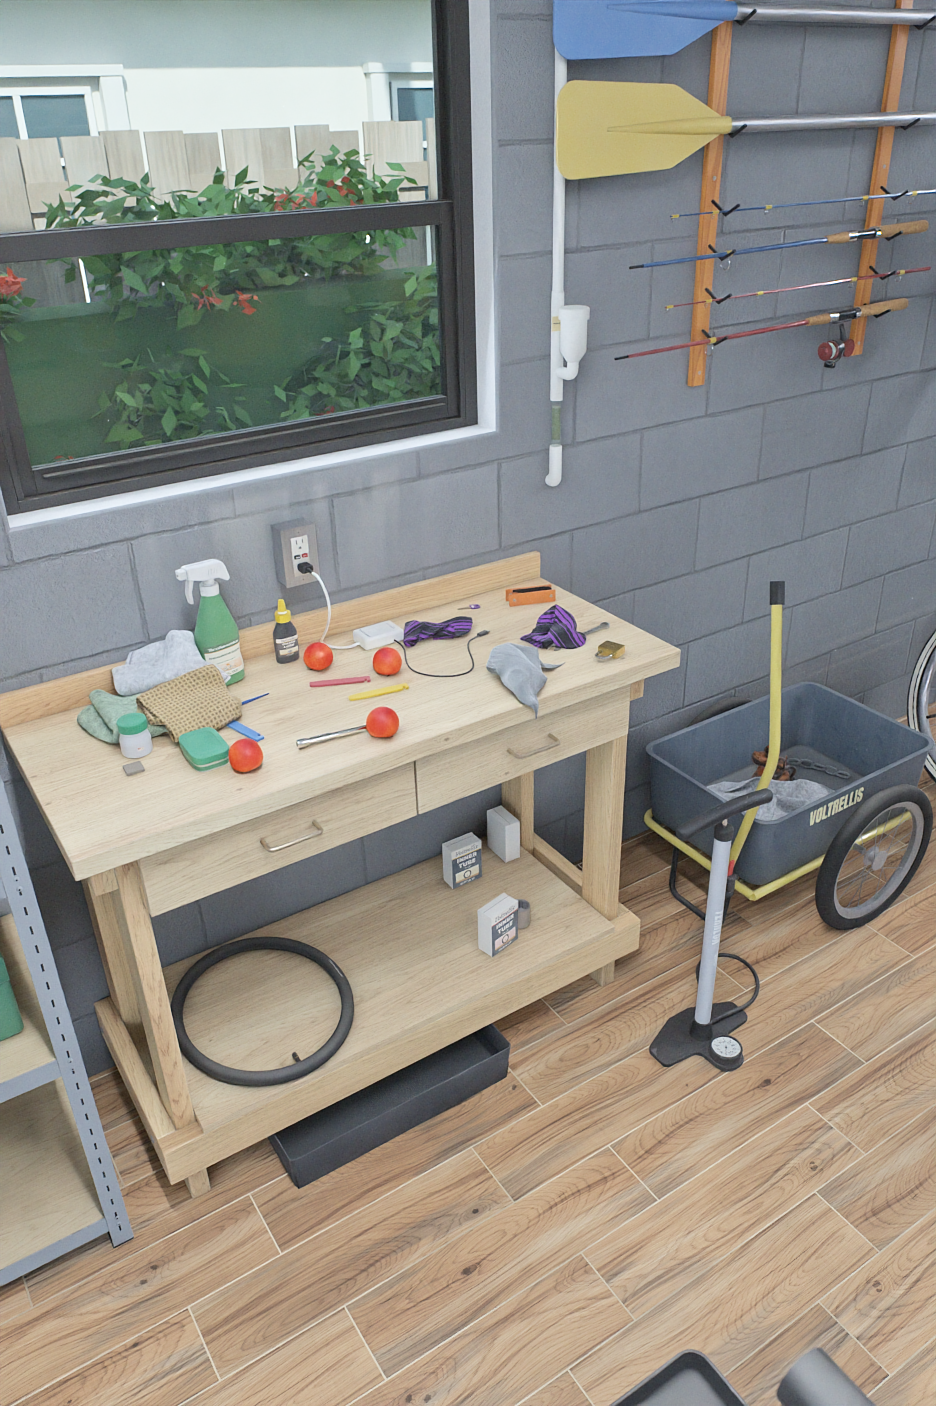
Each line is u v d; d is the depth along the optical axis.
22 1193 1.987
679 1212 2.014
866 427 2.909
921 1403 1.701
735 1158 2.114
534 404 2.275
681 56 2.131
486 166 2.026
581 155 2.024
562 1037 2.407
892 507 3.119
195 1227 2.015
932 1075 2.280
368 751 1.797
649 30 1.996
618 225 2.210
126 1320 1.860
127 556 1.921
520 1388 1.742
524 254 2.117
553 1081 2.298
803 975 2.555
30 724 1.912
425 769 1.898
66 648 1.927
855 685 3.389
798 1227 1.979
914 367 2.919
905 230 2.575
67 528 1.842
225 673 1.959
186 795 1.695
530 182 2.060
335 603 2.202
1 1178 2.017
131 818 1.643
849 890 2.827
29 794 2.001
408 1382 1.755
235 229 1.879
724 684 3.019
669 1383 1.035
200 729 1.816
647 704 2.870
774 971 2.570
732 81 2.221
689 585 2.772
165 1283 1.919
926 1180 2.057
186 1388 1.756
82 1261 1.960
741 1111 2.214
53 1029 1.710
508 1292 1.886
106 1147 1.870
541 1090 2.277
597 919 2.426
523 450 2.308
